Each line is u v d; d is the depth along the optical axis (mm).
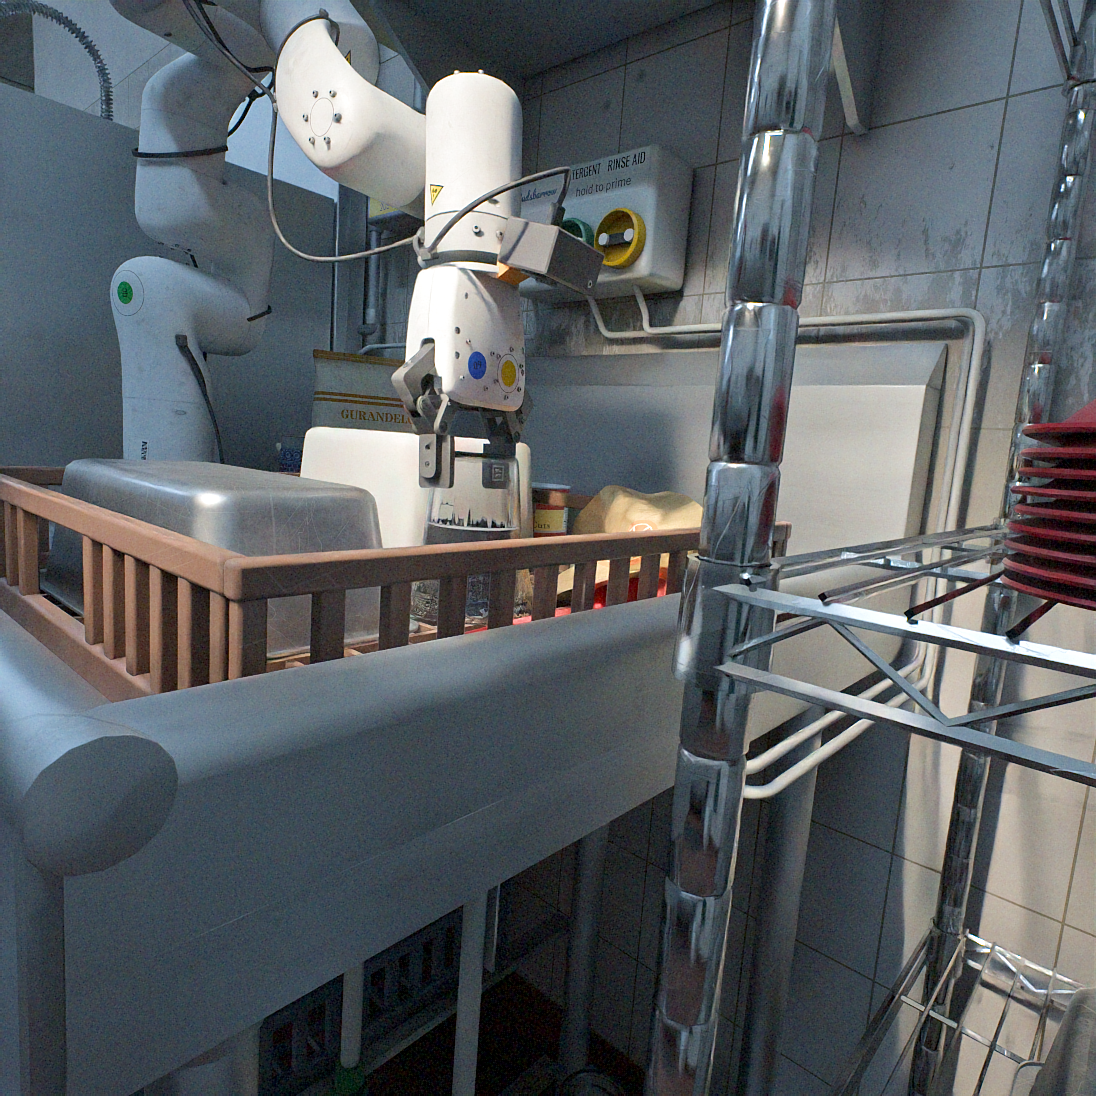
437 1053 1192
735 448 231
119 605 367
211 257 852
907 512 692
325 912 245
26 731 192
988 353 687
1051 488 237
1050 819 675
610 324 981
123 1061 201
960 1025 577
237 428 1164
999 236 676
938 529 708
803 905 843
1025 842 690
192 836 206
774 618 242
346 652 455
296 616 449
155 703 209
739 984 905
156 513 443
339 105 526
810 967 841
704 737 245
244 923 223
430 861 279
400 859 267
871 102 737
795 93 215
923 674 707
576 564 429
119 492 486
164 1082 264
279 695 230
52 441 979
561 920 970
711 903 252
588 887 910
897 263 736
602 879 918
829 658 586
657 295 927
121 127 986
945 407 713
